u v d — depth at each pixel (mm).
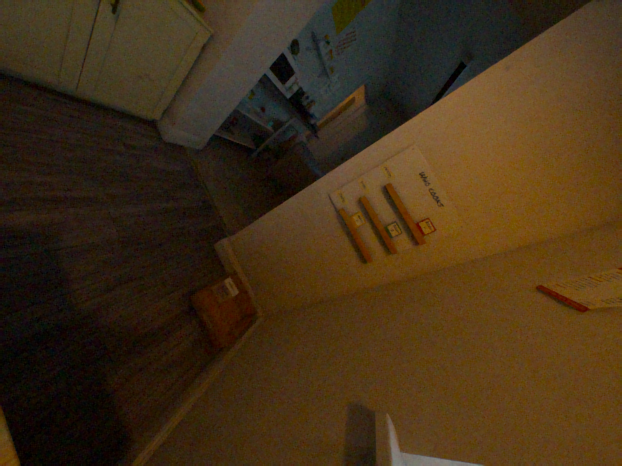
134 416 618
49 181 719
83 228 735
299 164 1873
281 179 2001
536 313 371
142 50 873
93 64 830
